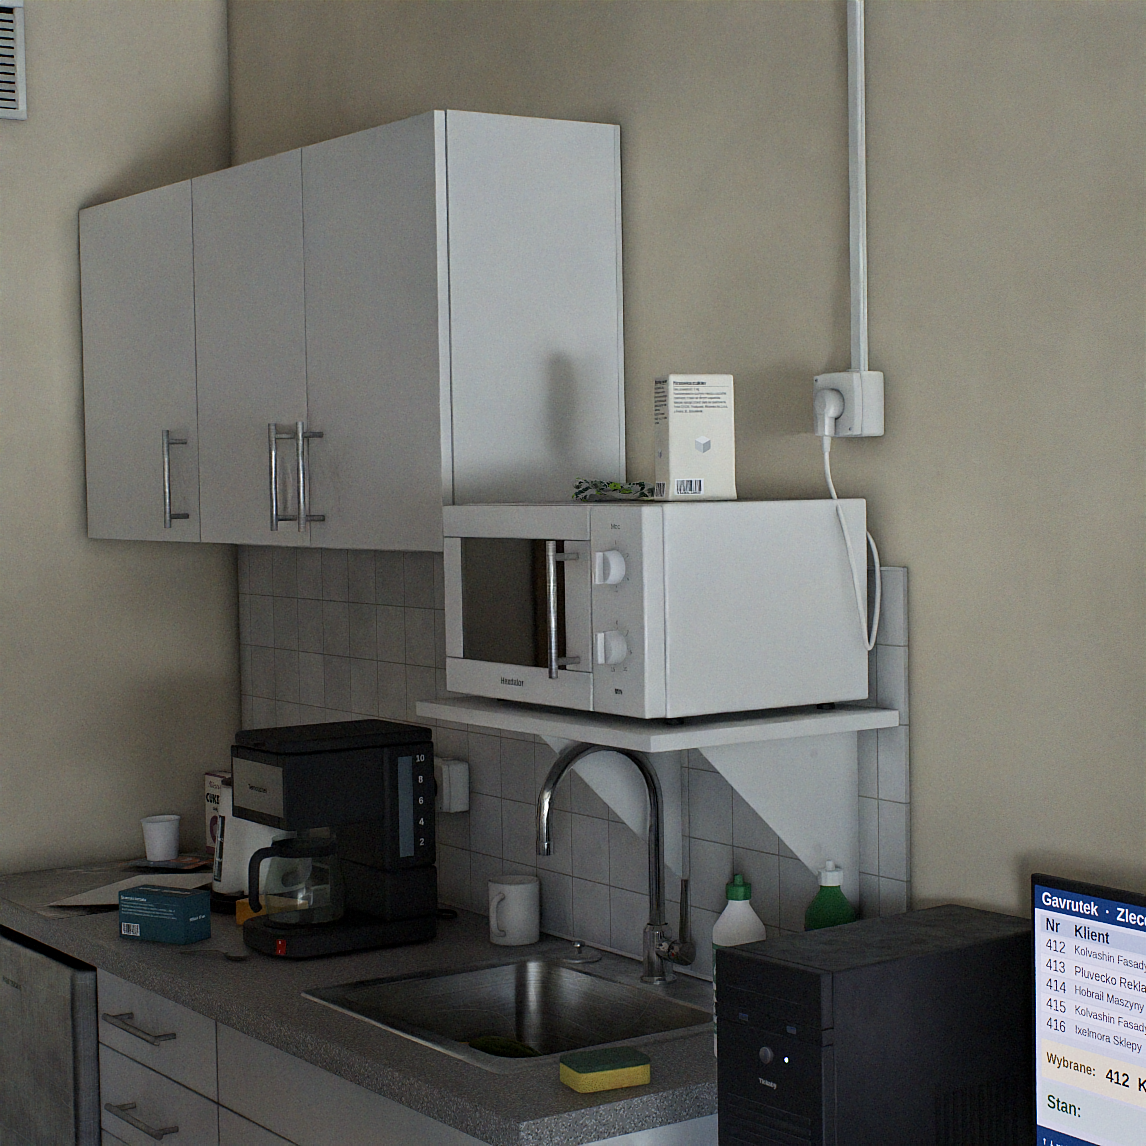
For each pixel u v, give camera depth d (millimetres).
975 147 2652
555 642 2700
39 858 4136
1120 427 2484
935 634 2744
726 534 2675
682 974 3182
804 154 2910
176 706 4285
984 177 2642
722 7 3039
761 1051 2371
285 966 3279
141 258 3902
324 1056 2848
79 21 4133
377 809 3369
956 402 2697
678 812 3174
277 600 4205
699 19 3082
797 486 2950
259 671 4281
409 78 3740
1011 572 2632
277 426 3495
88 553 4174
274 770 3309
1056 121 2544
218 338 3658
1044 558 2588
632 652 2633
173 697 4281
